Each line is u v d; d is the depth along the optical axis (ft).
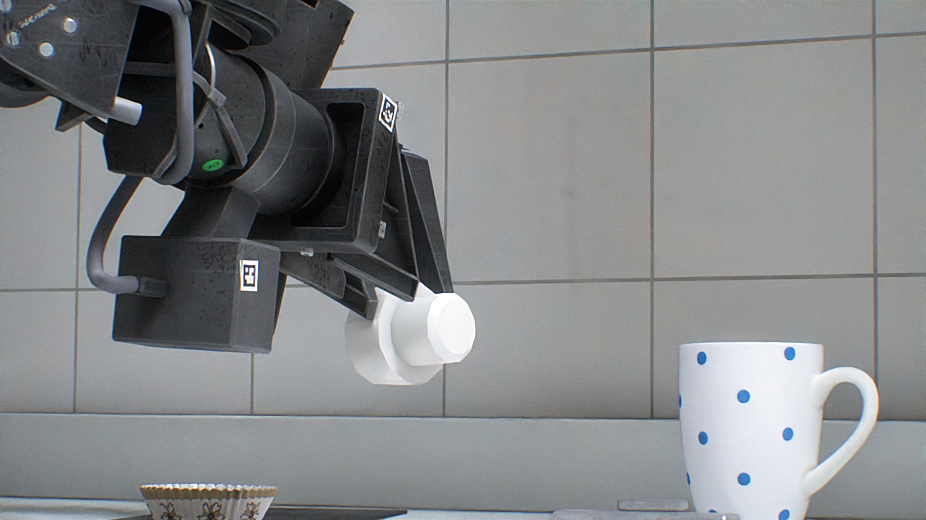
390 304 3.601
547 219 4.702
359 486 4.706
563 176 4.695
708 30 4.589
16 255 5.236
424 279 3.752
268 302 3.028
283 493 4.777
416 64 4.852
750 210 4.525
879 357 4.396
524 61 4.750
